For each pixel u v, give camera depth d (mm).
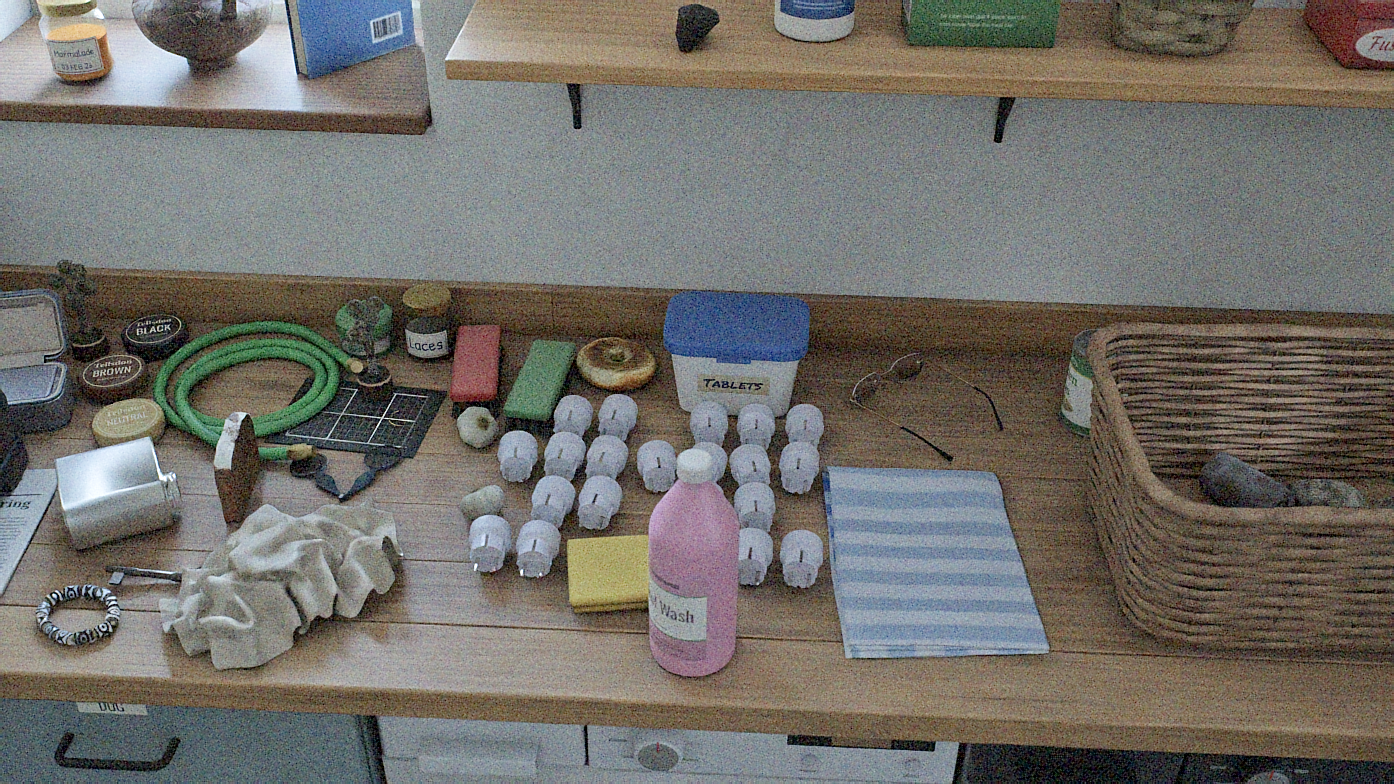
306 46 1674
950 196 1675
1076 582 1427
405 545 1457
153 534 1464
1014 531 1491
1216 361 1769
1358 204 1658
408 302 1696
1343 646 1344
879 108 1614
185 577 1369
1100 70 1368
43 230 1759
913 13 1394
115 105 1630
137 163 1698
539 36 1420
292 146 1676
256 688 1297
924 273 1738
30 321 1641
